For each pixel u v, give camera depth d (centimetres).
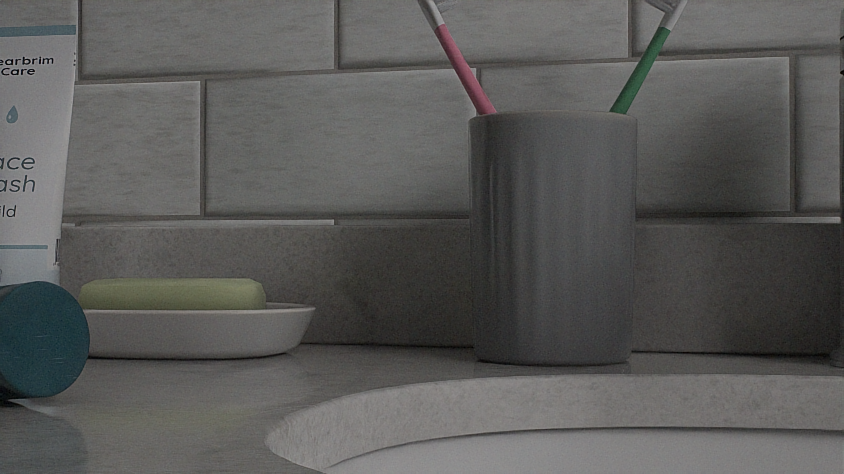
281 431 33.3
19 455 27.9
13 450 28.6
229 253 62.2
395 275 59.7
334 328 60.6
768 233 54.9
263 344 52.2
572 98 59.3
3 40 61.0
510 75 60.2
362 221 62.4
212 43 64.7
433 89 61.3
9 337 35.6
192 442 29.8
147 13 65.8
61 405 36.8
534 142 49.1
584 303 49.2
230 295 52.9
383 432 41.2
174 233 63.1
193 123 65.0
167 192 65.4
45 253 59.7
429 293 59.2
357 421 39.7
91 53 66.7
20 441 29.9
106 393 39.9
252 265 61.9
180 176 65.2
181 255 63.0
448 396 43.8
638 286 56.5
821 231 54.2
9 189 59.2
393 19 61.9
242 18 64.3
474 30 60.7
